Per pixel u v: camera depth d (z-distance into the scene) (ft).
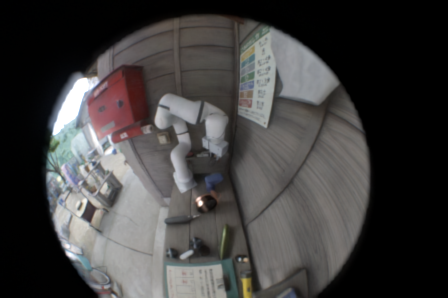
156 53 0.480
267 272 0.561
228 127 1.774
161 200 3.672
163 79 0.941
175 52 0.553
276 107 0.531
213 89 1.192
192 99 1.320
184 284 0.702
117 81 0.419
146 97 1.090
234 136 1.753
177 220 1.384
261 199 0.959
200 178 2.239
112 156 9.002
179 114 0.933
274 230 0.666
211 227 1.413
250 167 1.229
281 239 0.544
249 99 0.853
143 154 2.050
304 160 0.378
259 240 0.912
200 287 0.682
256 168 1.071
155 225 3.354
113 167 6.834
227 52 0.622
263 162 0.914
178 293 0.572
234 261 0.981
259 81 0.543
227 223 1.452
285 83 0.225
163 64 0.706
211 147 1.323
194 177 2.268
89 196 3.895
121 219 3.271
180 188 1.992
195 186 2.064
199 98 1.317
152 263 2.143
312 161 0.326
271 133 0.691
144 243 2.688
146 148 1.927
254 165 1.116
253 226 1.120
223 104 1.416
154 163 2.287
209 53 0.650
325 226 0.187
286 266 0.361
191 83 1.085
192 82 1.073
